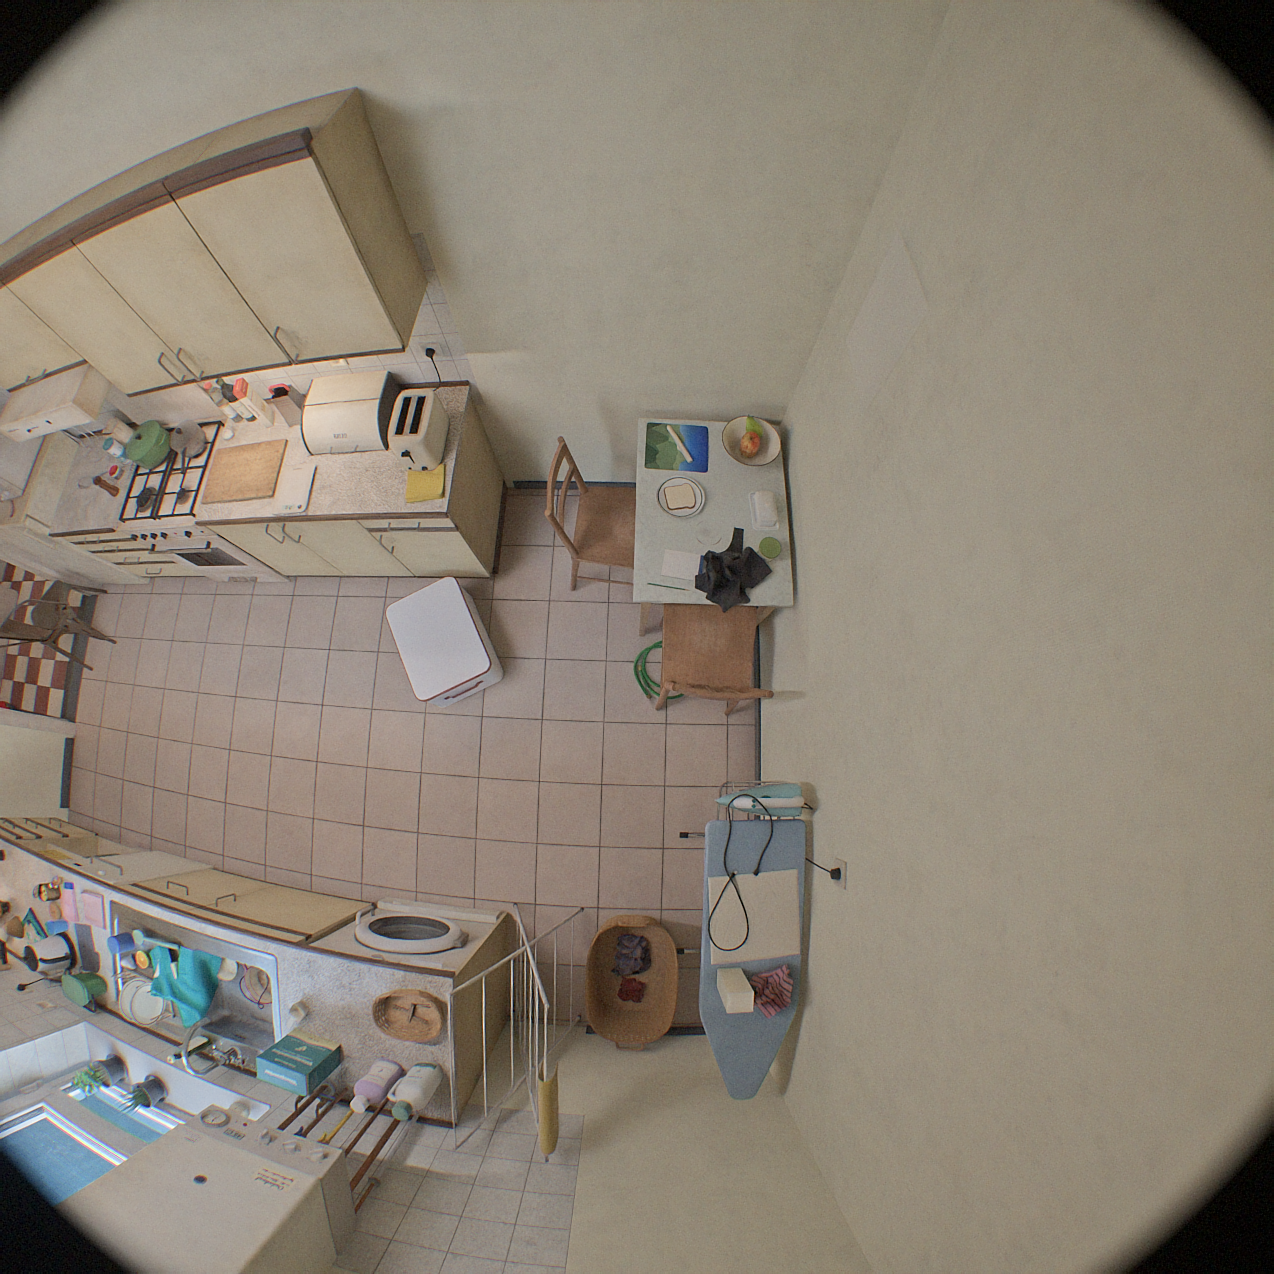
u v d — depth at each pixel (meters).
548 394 2.128
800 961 1.563
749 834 1.671
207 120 0.799
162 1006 1.386
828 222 1.254
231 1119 0.835
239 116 0.822
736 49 0.799
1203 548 0.409
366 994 1.476
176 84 0.664
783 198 1.197
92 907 1.468
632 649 2.698
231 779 2.496
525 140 1.051
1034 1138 0.472
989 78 0.577
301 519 1.910
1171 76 0.245
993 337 0.780
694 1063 1.893
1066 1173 0.380
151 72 0.600
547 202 1.247
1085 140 0.436
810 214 1.237
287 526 2.019
